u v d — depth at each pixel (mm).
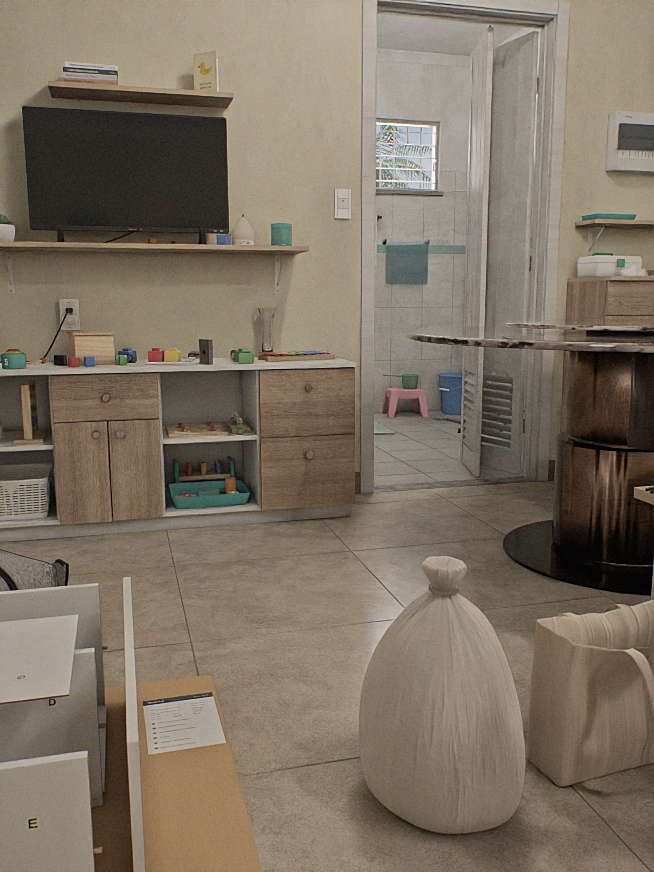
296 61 3149
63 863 1010
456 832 1256
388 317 5951
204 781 1408
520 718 1297
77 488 2816
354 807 1343
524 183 3631
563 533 2586
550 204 3522
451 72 5765
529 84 3550
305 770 1449
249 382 3091
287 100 3166
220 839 1256
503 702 1256
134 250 3000
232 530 2964
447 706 1224
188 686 1755
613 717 1410
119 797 1363
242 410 3306
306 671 1836
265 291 3270
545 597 2288
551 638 1393
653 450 2422
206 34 3047
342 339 3390
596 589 2351
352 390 3021
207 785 1397
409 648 1283
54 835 1001
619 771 1440
